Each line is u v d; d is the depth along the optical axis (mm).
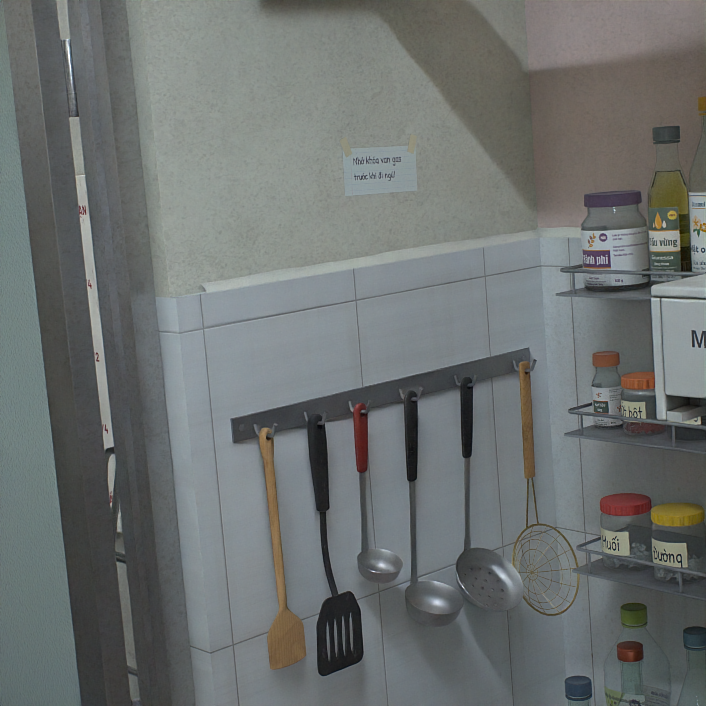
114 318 1812
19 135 1844
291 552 1934
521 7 2180
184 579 1872
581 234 2030
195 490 1825
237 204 1857
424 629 2106
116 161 1770
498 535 2198
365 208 2000
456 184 2113
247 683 1898
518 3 2175
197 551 1841
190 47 1796
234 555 1872
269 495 1867
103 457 1876
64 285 1825
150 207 1798
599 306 2155
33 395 1958
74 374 1842
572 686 2047
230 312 1844
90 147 1806
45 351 1882
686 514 1993
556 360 2232
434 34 2066
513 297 2189
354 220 1988
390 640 2063
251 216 1872
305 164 1926
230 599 1872
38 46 1782
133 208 1789
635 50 2053
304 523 1946
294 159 1913
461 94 2108
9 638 2130
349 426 1988
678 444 1954
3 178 1926
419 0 2043
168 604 1859
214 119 1826
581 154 2151
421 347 2069
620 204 1989
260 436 1855
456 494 2133
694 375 1488
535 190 2225
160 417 1834
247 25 1850
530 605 2169
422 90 2057
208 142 1822
